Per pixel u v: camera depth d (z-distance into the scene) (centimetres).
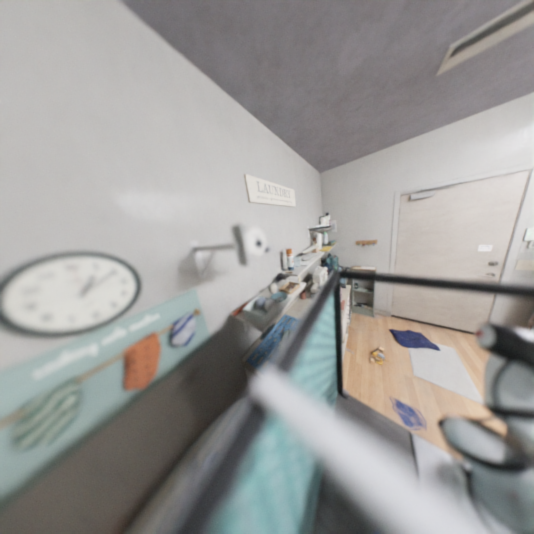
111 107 43.8
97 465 43.1
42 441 32.9
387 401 126.1
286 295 90.9
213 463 14.6
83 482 41.0
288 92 83.4
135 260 49.2
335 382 75.4
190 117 63.1
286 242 140.6
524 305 146.3
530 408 34.7
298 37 59.6
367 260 224.4
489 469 34.2
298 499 35.9
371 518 46.3
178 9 47.8
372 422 67.6
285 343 28.2
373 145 164.5
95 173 41.6
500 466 33.2
